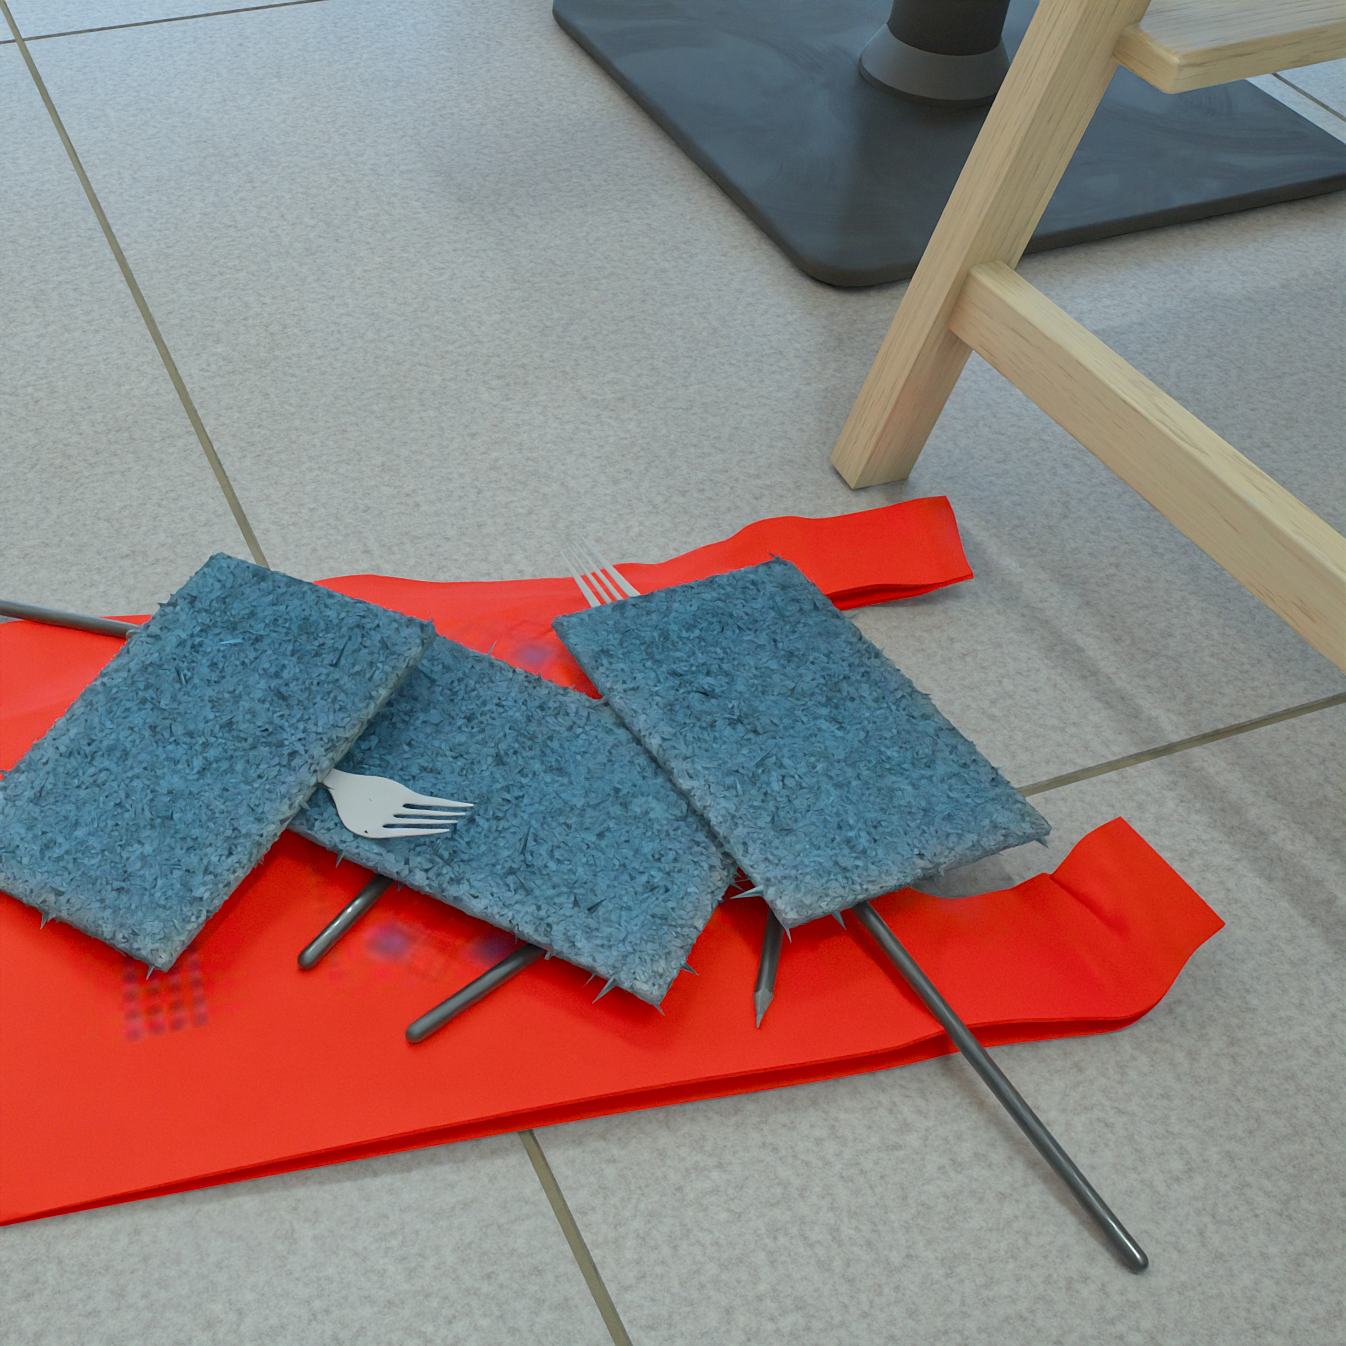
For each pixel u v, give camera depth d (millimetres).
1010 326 771
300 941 664
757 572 794
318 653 727
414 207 1079
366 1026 635
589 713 724
